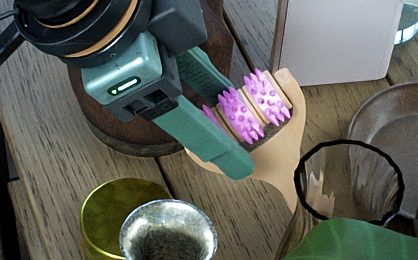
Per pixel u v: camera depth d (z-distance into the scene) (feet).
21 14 2.039
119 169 3.165
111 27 1.954
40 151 3.188
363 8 3.161
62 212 3.067
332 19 3.175
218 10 2.928
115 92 2.042
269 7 3.577
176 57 2.336
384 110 3.295
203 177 3.164
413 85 3.307
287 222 3.087
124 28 1.993
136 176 3.153
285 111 2.387
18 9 2.013
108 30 1.954
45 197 3.094
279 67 3.296
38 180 3.127
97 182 3.134
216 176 3.168
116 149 3.189
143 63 2.000
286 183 2.592
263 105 2.377
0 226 5.104
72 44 1.953
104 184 2.928
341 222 2.134
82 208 2.880
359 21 3.198
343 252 2.052
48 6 1.923
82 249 2.908
